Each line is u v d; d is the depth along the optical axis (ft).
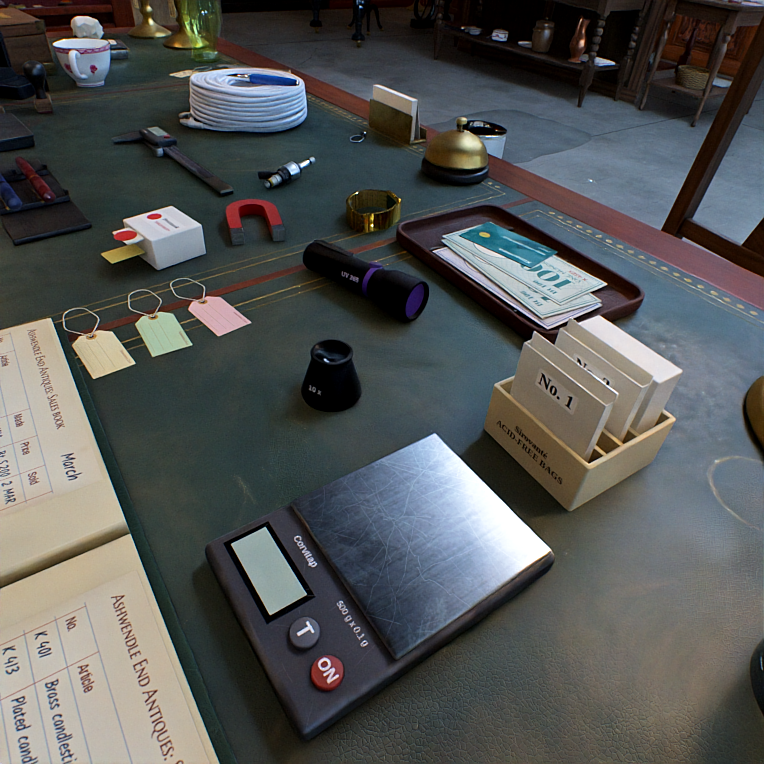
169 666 0.772
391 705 0.805
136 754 0.689
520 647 0.881
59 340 1.364
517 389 1.139
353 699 0.760
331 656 0.787
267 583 0.872
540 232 1.921
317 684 0.758
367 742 0.766
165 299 1.546
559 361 1.041
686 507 1.116
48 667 0.758
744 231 8.409
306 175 2.288
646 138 11.713
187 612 0.888
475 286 1.608
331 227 1.945
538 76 15.493
